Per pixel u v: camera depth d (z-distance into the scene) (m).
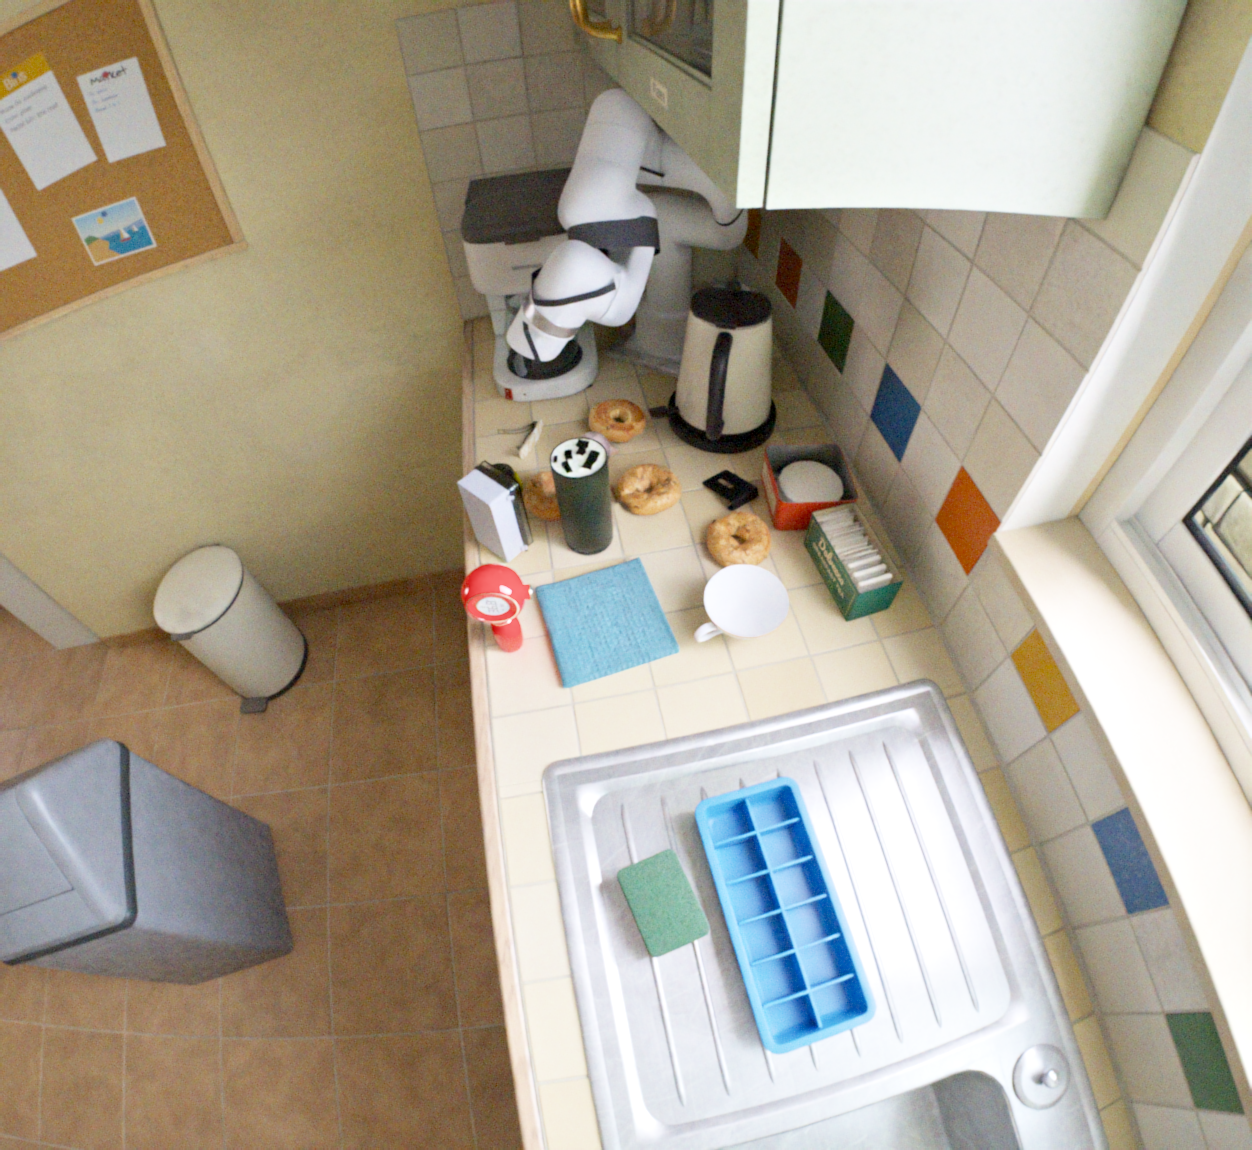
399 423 1.412
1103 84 0.279
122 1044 1.114
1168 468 0.502
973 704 0.688
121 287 0.940
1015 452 0.549
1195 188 0.293
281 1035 1.177
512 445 0.985
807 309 0.962
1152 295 0.369
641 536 0.863
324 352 1.211
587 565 0.837
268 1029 1.183
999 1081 0.446
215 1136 1.012
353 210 0.987
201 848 1.117
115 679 1.772
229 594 1.429
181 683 1.761
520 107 0.902
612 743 0.690
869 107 0.294
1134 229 0.343
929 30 0.257
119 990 1.197
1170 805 0.419
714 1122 0.456
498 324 1.084
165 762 1.599
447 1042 1.191
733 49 0.277
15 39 0.544
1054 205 0.354
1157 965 0.397
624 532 0.868
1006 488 0.575
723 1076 0.483
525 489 0.894
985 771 0.641
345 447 1.430
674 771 0.666
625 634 0.761
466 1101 1.112
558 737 0.696
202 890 1.049
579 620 0.775
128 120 0.721
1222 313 0.375
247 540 1.598
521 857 0.617
